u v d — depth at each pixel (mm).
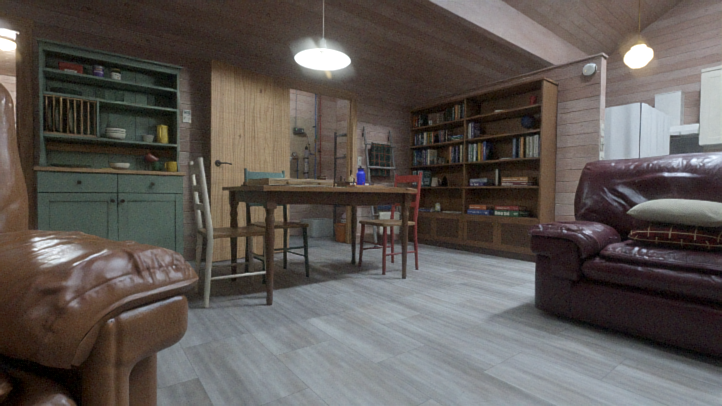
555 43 5123
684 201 1684
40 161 2649
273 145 3924
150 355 700
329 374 1347
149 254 666
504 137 3996
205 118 3605
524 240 3696
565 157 3675
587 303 1803
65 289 531
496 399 1193
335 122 6124
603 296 1745
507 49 5099
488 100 4345
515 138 3827
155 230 2991
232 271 2719
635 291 1654
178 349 1542
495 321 1932
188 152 3522
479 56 5055
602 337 1726
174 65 3176
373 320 1927
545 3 4500
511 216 3830
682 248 1597
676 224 1708
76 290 541
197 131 3561
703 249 1533
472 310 2111
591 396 1215
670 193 1957
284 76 4098
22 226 904
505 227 3867
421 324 1876
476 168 4444
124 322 588
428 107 4737
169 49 3386
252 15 3469
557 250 1903
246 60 3841
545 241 1958
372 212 4645
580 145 3561
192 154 3539
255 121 3739
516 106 4085
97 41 3047
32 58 2787
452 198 4830
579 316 1841
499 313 2063
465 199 4324
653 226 1666
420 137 4944
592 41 5538
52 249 632
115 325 578
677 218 1574
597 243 1787
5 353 504
